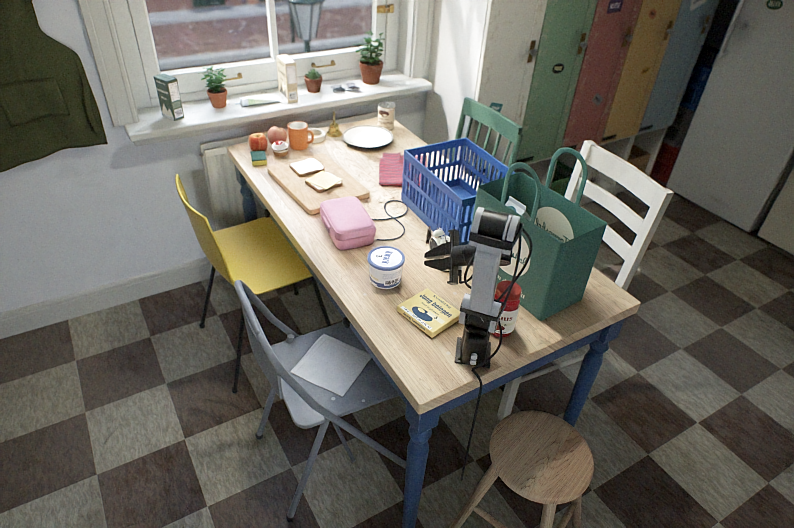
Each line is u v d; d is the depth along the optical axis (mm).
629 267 1956
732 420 2255
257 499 1894
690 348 2570
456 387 1353
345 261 1727
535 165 3209
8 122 1959
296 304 2678
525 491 1481
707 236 3326
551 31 2530
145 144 2273
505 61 2488
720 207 3409
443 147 1984
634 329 2653
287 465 2001
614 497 1963
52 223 2272
